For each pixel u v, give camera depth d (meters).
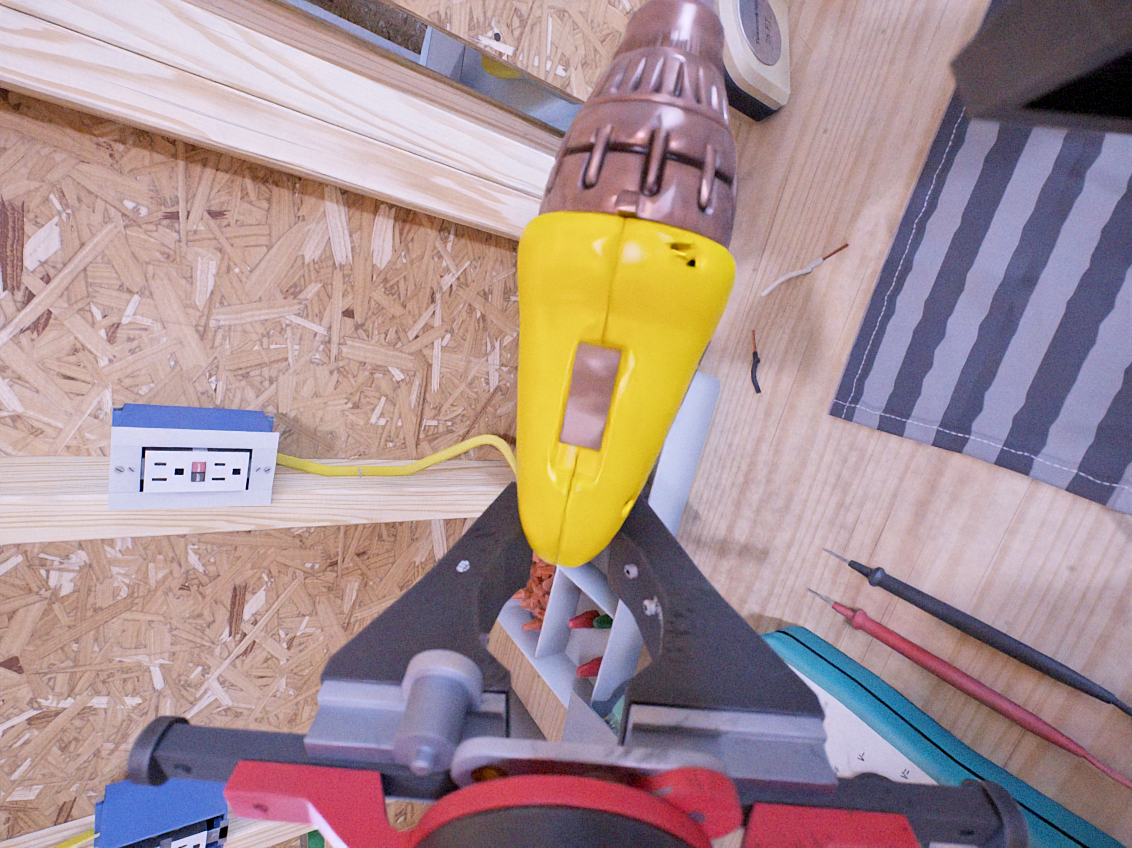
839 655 0.312
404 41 3.112
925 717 0.278
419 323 0.571
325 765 0.110
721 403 0.397
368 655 0.123
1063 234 0.249
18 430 0.424
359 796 0.104
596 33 0.474
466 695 0.109
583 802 0.084
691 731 0.112
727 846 0.374
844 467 0.324
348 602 0.642
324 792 0.105
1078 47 0.052
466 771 0.097
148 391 0.462
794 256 0.357
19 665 0.480
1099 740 0.232
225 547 0.542
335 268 0.508
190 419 0.440
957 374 0.279
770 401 0.365
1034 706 0.249
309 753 0.111
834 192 0.338
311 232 0.487
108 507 0.396
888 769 0.261
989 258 0.271
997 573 0.263
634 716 0.113
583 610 0.504
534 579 0.548
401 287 0.548
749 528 0.373
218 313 0.470
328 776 0.107
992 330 0.269
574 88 0.481
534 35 0.447
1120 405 0.231
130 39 0.329
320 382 0.537
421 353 0.584
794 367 0.353
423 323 0.573
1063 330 0.247
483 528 0.163
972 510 0.272
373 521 0.534
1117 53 0.051
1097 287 0.239
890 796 0.108
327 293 0.512
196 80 0.352
